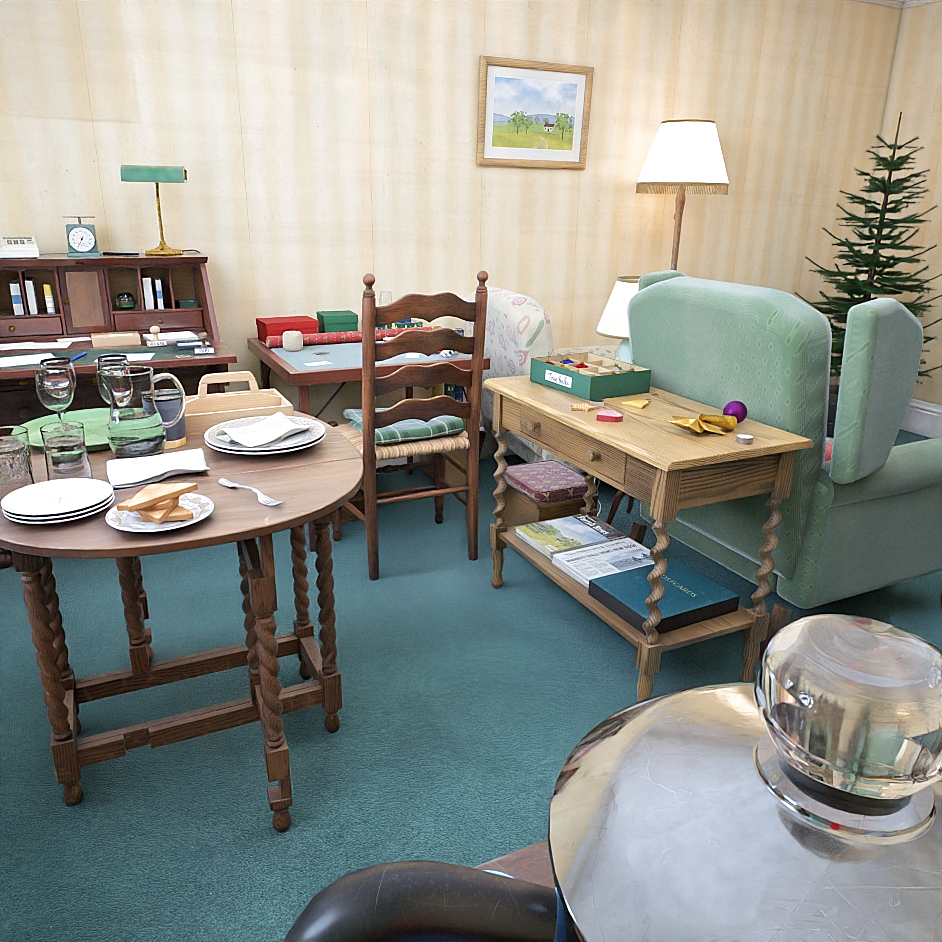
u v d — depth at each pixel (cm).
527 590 266.1
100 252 286.4
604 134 376.3
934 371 444.9
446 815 168.5
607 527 258.6
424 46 327.0
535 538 249.3
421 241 352.4
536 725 197.9
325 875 153.1
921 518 231.1
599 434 193.2
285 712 185.3
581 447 206.6
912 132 437.8
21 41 267.8
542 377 240.0
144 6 280.1
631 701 208.0
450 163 347.3
